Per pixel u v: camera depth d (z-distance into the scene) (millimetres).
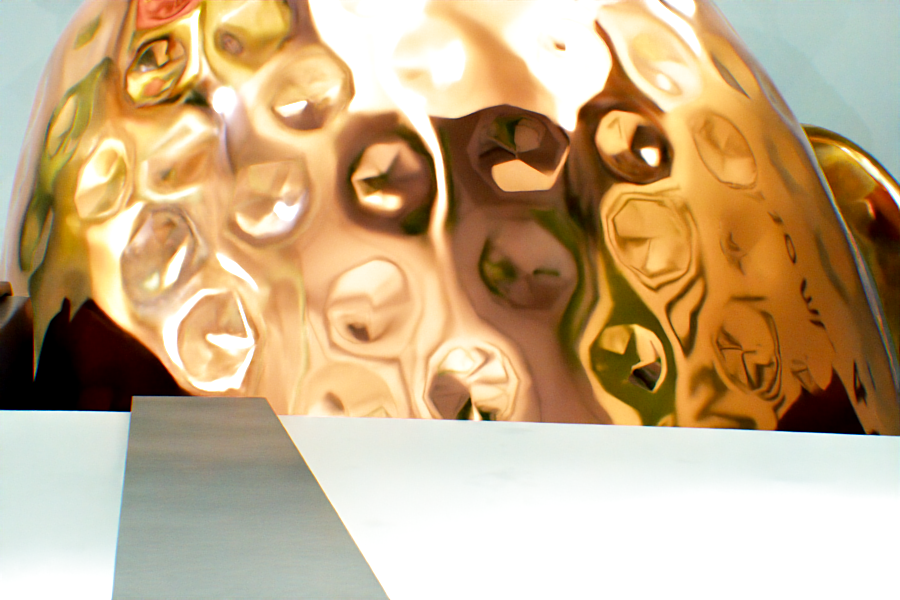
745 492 143
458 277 217
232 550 94
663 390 218
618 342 218
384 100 225
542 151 224
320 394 216
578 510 136
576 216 221
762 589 122
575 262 219
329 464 146
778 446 160
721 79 239
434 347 216
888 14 314
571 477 144
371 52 228
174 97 232
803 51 312
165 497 111
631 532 132
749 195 232
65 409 231
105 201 233
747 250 229
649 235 224
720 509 138
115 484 141
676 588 122
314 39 229
